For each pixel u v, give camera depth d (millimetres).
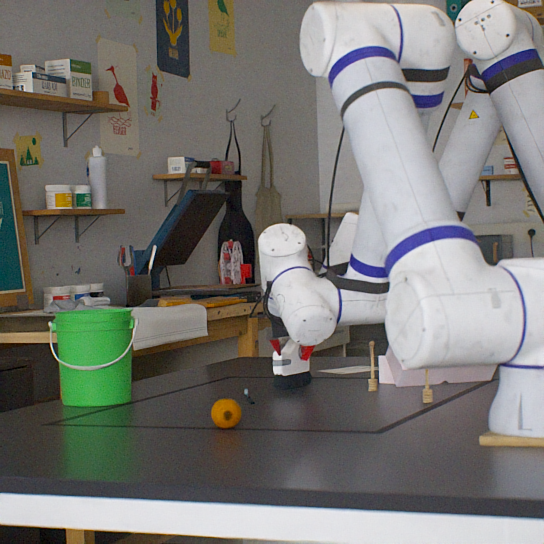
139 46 5409
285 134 6779
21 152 4624
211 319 4337
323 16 2502
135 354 3971
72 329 2983
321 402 2921
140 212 5387
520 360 2263
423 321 2166
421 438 2376
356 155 2428
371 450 2267
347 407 2824
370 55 2472
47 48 4790
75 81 4688
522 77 2951
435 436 2393
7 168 4427
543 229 6719
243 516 1998
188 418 2744
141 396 3150
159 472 2131
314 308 2778
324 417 2686
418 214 2291
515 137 2972
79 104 4612
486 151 3186
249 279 6280
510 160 6702
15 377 3514
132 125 5340
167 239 5022
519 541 1840
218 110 6069
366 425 2556
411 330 2206
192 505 2030
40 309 4481
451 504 1864
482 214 6872
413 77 2591
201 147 5903
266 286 2881
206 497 2009
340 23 2500
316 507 1942
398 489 1922
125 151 5284
